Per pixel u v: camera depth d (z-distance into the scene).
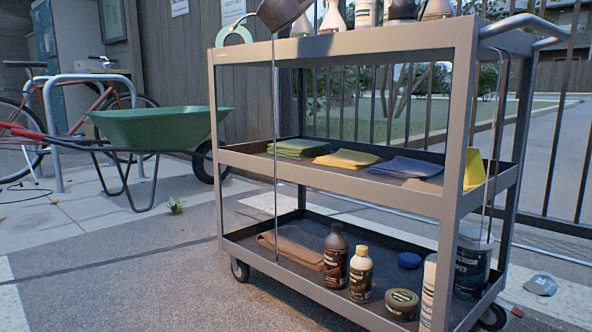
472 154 0.951
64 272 1.489
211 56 1.233
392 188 0.818
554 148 1.516
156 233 1.874
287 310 1.231
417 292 1.096
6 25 5.429
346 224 1.526
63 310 1.237
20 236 1.839
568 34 0.844
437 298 0.778
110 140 2.294
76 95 4.282
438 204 0.746
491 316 1.101
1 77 5.482
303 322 1.168
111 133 2.160
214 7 2.887
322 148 1.414
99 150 1.954
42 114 5.917
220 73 2.972
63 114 4.293
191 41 3.212
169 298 1.303
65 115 4.247
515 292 1.321
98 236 1.841
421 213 0.777
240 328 1.141
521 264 1.523
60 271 1.497
